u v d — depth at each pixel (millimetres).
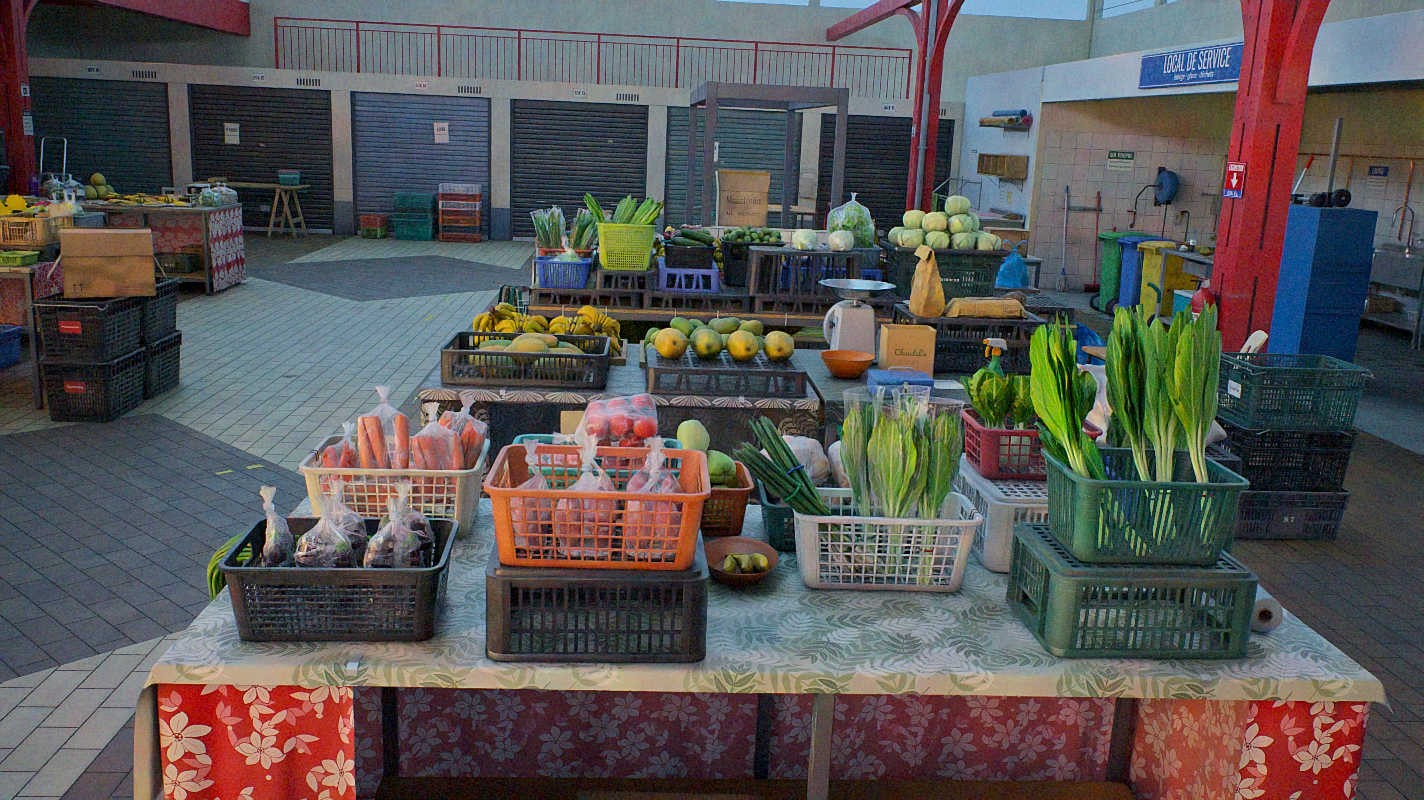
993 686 2125
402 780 3041
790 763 3244
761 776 3136
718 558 2612
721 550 2632
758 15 25033
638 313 6356
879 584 2490
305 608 2110
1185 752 2946
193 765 2070
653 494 2033
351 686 2053
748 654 2163
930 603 2440
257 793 2085
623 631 2100
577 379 4250
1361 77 8184
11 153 15694
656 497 2033
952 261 6632
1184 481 2413
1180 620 2411
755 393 4274
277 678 2036
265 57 24614
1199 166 15049
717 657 2145
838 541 2472
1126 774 3268
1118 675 2147
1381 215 13302
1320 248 9199
